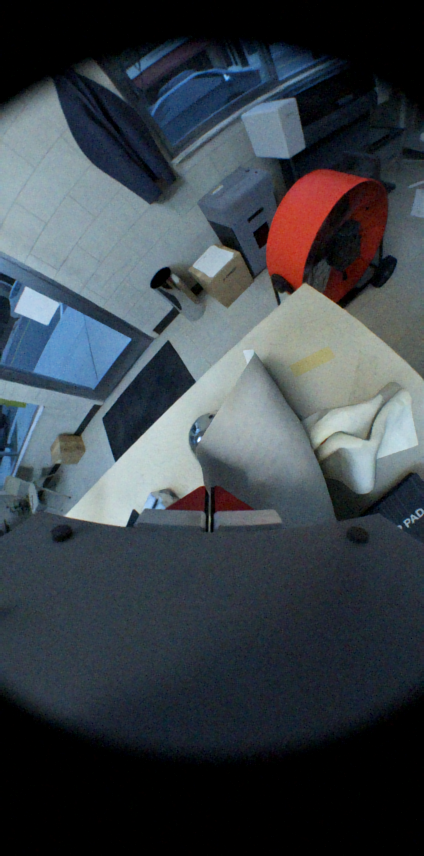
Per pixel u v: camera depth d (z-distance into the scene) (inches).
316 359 9.46
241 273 51.25
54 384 61.48
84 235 34.98
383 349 7.88
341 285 38.90
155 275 51.11
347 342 8.81
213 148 30.84
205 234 49.92
